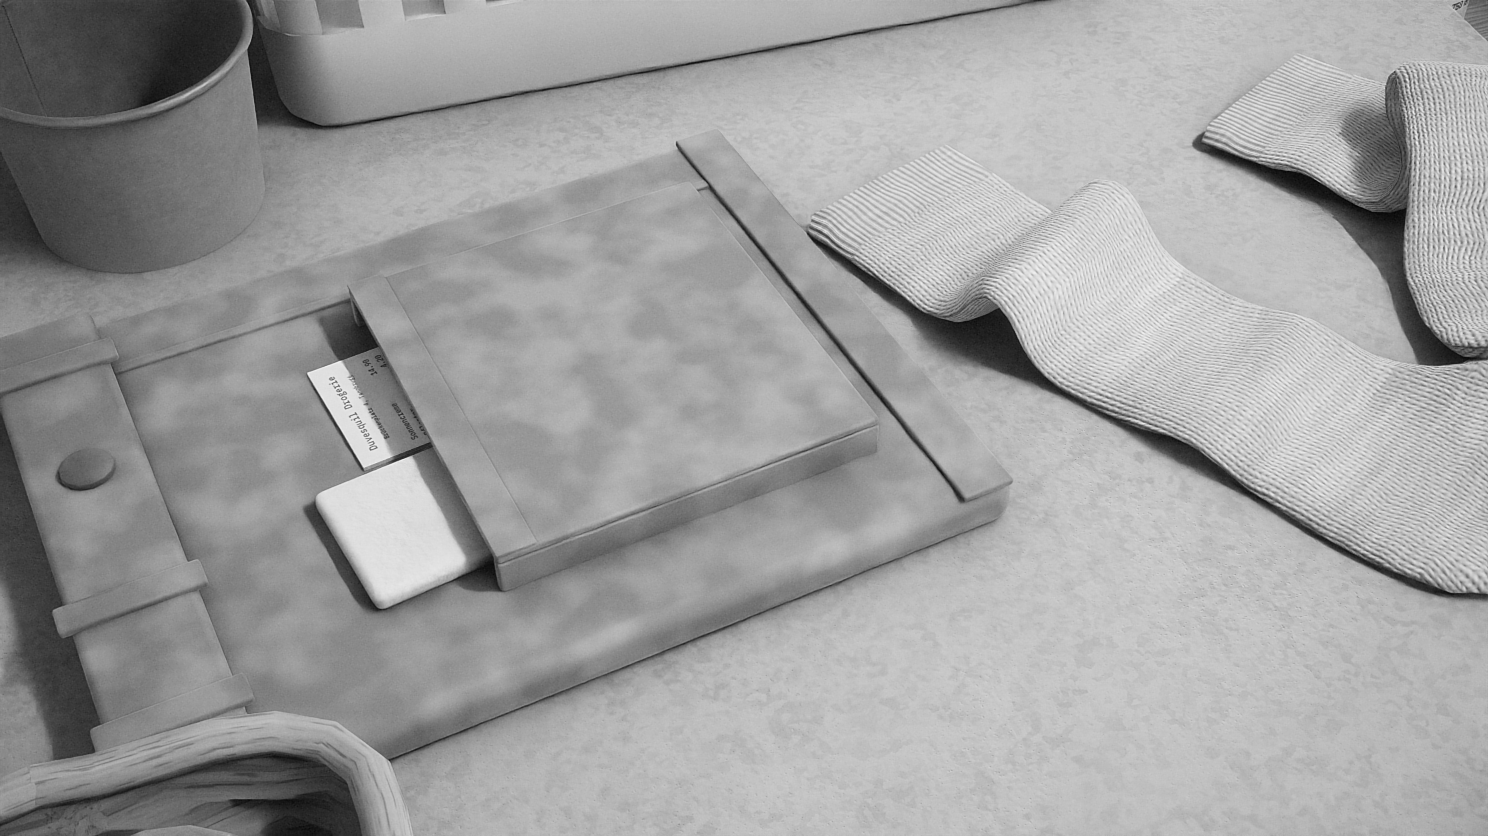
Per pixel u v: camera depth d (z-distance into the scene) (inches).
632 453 21.66
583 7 27.91
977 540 22.24
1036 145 27.74
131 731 19.31
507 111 28.57
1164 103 28.44
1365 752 20.01
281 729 17.56
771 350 22.86
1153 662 20.91
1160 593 21.61
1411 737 20.14
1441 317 24.34
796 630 21.32
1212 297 24.72
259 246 26.36
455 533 21.22
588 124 28.30
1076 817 19.49
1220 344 24.07
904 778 19.87
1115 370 23.79
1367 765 19.89
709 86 28.95
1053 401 23.89
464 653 20.35
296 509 21.90
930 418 22.70
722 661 21.02
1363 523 21.90
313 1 26.56
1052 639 21.16
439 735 20.09
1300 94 27.97
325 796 17.95
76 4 26.61
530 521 20.93
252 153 26.29
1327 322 24.87
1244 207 26.62
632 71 29.09
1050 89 28.74
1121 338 24.20
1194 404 23.12
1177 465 23.05
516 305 23.53
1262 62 29.16
